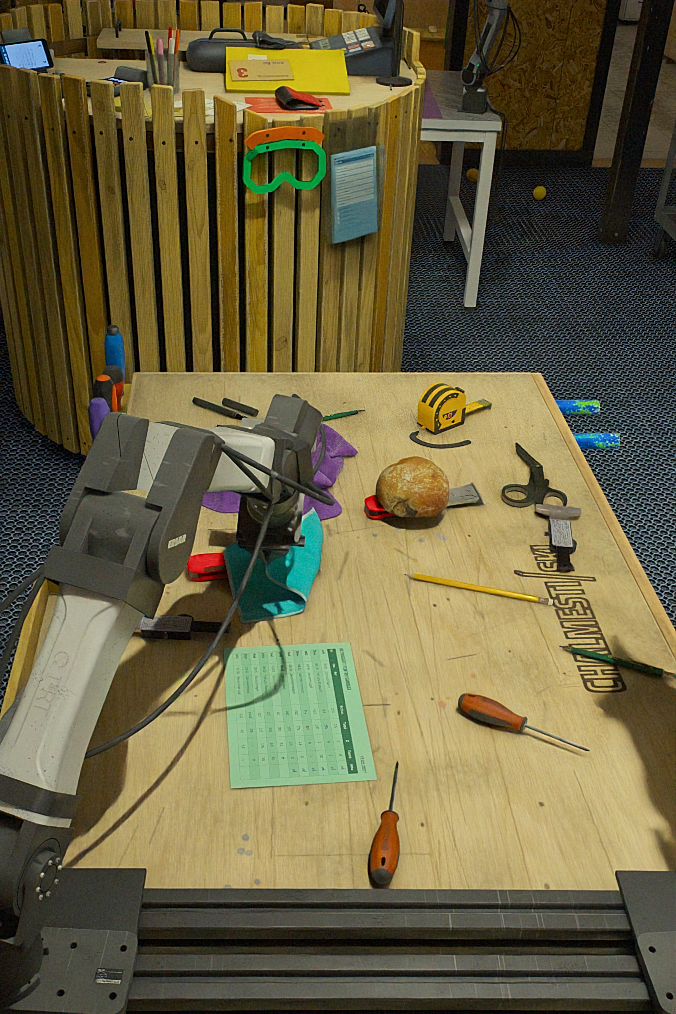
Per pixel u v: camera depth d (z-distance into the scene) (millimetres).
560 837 1022
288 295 2709
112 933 855
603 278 4496
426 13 7133
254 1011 848
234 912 902
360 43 2960
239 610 1281
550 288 4383
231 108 2405
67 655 799
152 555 814
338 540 1411
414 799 1053
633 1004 847
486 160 3817
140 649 1219
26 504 2931
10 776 776
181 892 908
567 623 1288
